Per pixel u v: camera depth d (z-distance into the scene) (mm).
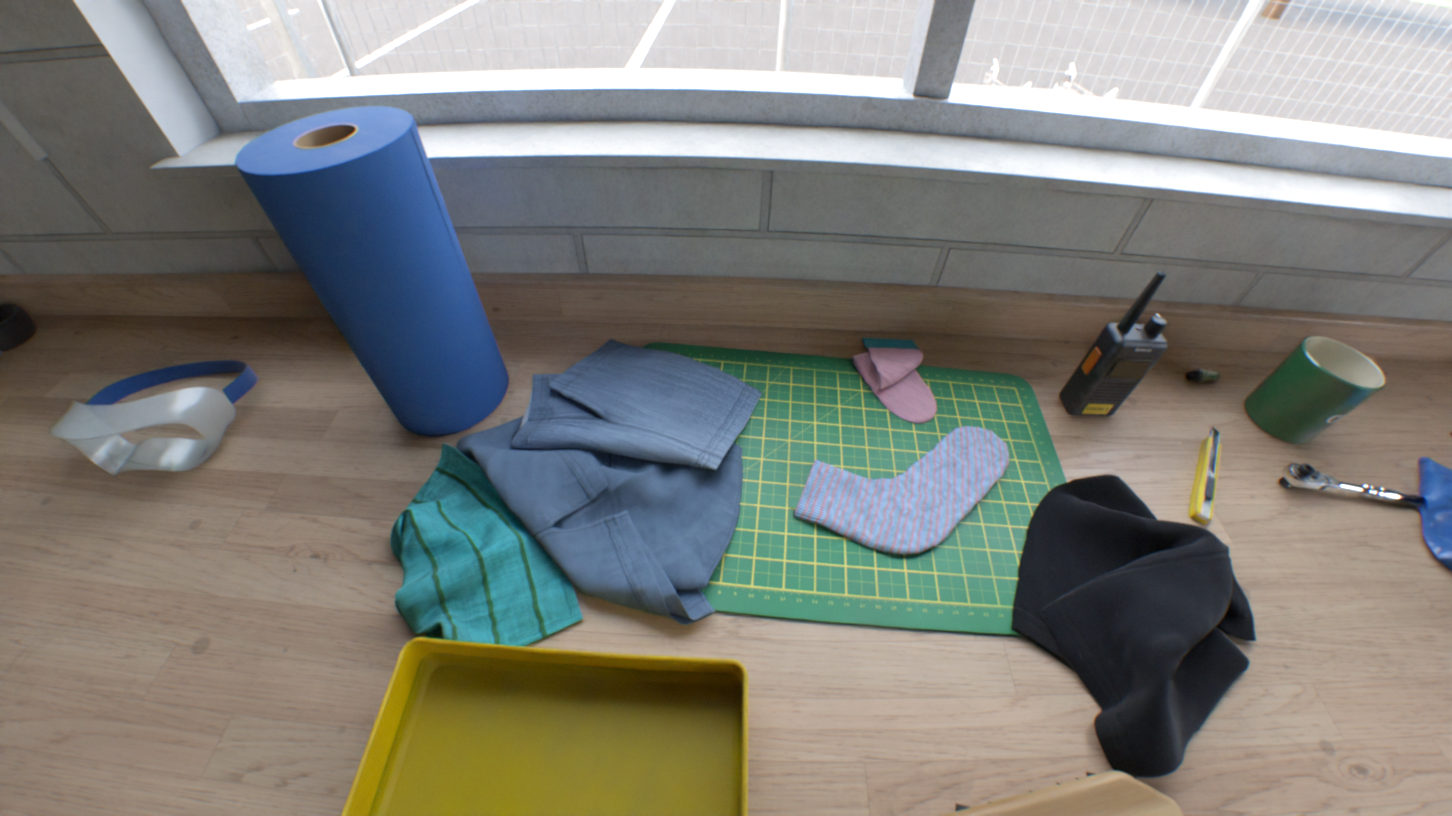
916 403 554
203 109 521
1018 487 487
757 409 548
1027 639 394
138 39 447
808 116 531
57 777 309
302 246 355
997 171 477
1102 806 278
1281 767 327
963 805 318
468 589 410
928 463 497
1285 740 338
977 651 389
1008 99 529
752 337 627
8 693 341
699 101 524
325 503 465
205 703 347
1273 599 410
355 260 367
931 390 570
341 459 499
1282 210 480
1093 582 401
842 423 537
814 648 392
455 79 545
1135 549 423
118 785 309
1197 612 352
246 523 448
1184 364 612
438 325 440
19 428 513
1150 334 476
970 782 330
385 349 430
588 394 537
